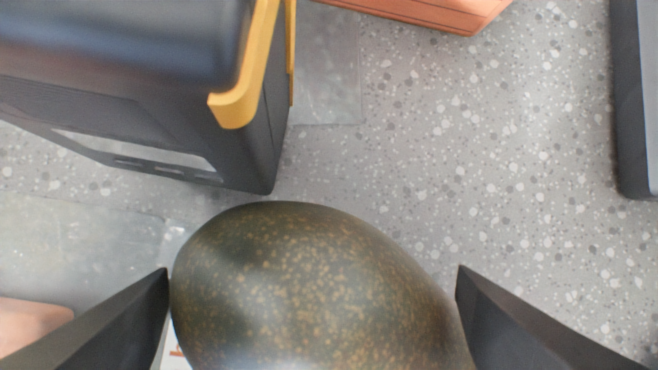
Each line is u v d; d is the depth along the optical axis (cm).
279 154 16.4
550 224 18.1
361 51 18.3
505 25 19.1
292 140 17.5
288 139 17.5
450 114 18.3
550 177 18.3
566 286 17.8
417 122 18.1
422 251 17.4
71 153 16.6
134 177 16.7
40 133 11.0
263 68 6.6
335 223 11.1
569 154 18.6
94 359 8.7
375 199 17.5
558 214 18.1
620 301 17.9
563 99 18.9
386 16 18.3
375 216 17.4
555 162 18.4
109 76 5.5
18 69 5.8
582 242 18.1
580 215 18.2
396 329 10.4
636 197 17.4
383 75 18.3
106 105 7.0
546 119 18.7
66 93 6.7
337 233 10.8
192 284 10.4
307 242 10.3
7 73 6.1
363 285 10.2
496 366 10.3
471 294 11.4
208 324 10.0
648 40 17.3
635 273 18.1
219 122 6.3
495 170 18.1
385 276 10.8
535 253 17.8
